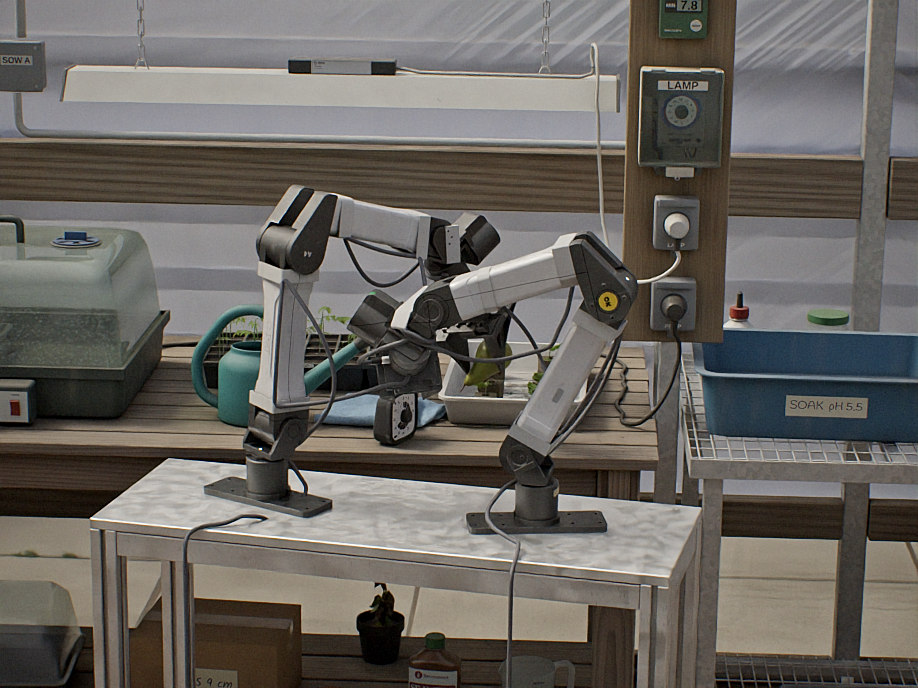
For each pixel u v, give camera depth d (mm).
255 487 3227
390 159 4089
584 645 4146
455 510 3224
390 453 3442
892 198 4057
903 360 3769
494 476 3483
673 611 3258
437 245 3316
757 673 4147
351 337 3757
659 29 3469
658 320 3566
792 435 3527
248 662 3749
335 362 3531
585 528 3132
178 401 3706
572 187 4083
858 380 3473
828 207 4067
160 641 3762
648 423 3612
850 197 4060
